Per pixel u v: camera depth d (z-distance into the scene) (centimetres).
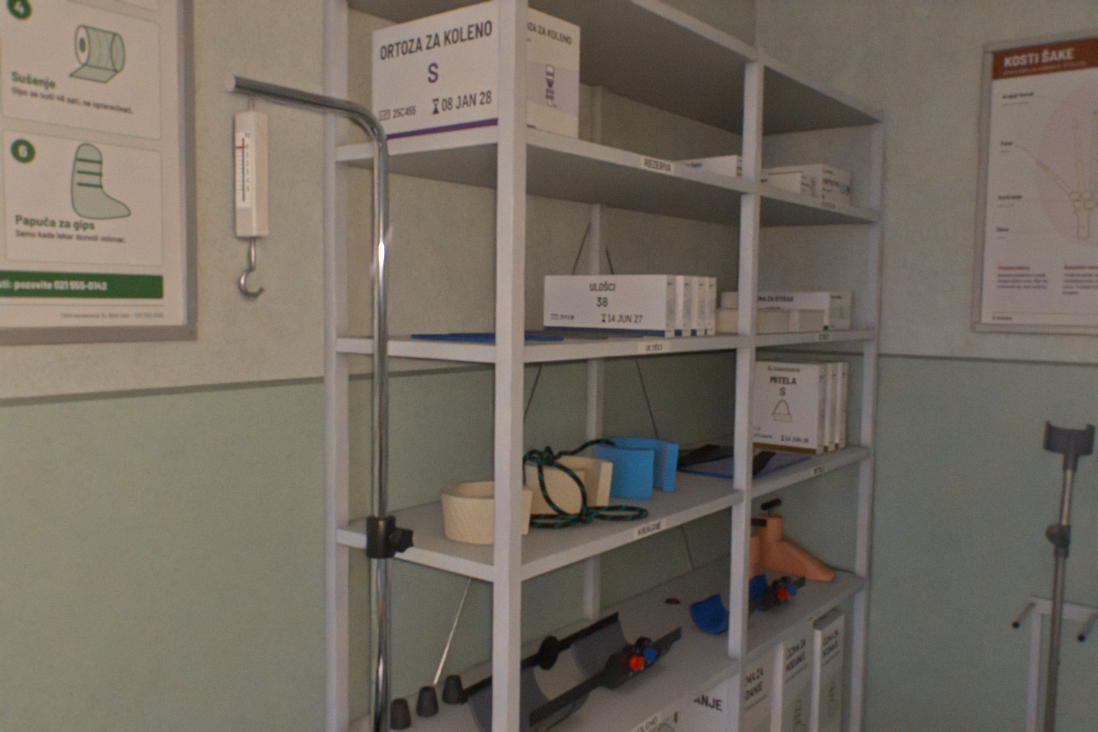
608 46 185.4
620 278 188.6
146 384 138.0
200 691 147.8
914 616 266.0
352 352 158.9
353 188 166.6
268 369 154.6
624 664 180.6
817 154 276.5
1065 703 243.7
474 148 143.0
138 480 137.7
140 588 138.9
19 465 124.5
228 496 149.9
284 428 157.7
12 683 125.3
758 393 259.5
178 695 144.8
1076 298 237.2
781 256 284.8
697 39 179.6
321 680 166.9
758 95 196.5
